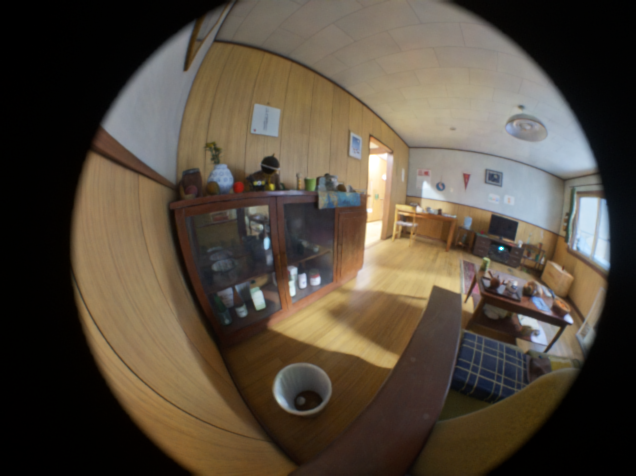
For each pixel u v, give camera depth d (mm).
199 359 288
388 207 3128
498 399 148
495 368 246
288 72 819
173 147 416
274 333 972
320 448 298
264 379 622
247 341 854
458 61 421
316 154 1438
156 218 273
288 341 923
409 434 119
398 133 2663
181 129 474
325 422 438
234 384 492
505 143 1362
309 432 376
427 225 3696
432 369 246
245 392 510
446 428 94
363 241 1656
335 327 1088
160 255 280
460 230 3133
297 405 510
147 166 157
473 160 2448
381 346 918
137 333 71
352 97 1510
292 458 207
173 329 216
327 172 1626
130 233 114
